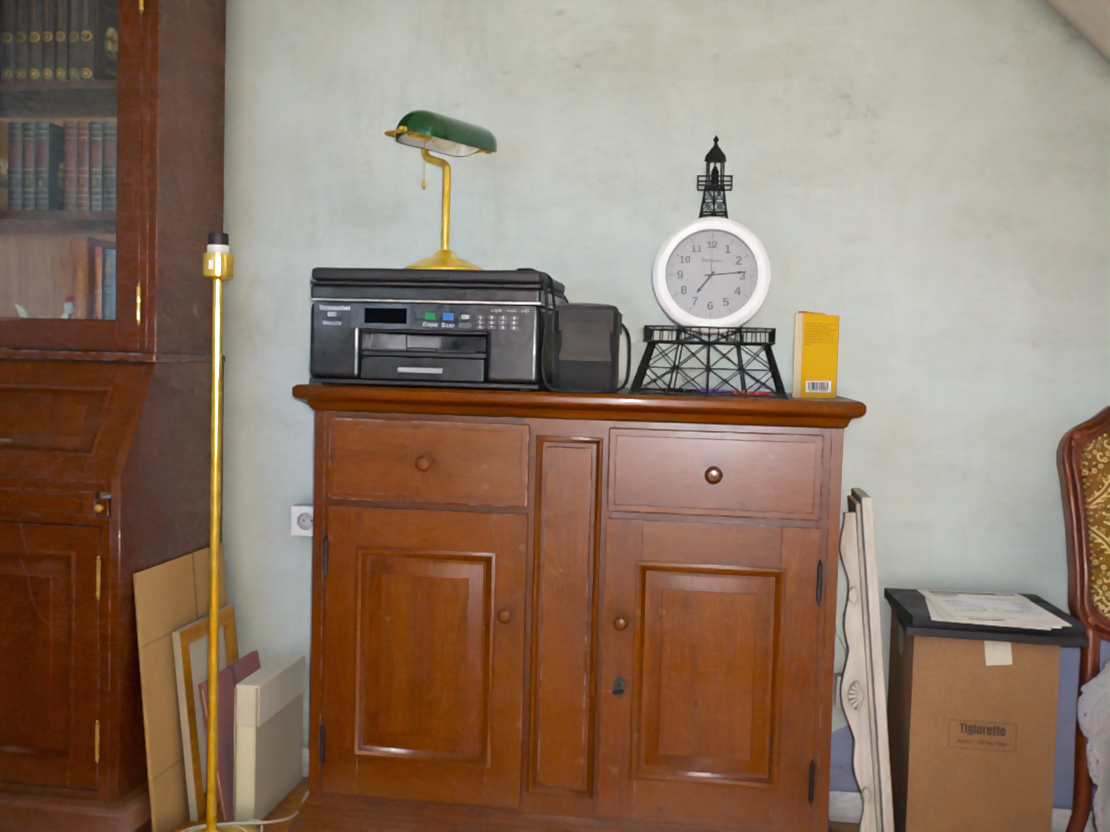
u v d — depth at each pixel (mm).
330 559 2203
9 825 2232
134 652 2258
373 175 2564
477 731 2183
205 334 2538
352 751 2212
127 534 2215
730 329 2163
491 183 2525
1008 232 2369
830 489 2075
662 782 2127
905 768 2192
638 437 2101
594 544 2142
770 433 2070
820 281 2430
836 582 2081
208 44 2504
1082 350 2359
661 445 2095
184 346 2439
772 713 2095
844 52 2401
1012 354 2379
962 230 2383
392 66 2546
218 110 2565
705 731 2112
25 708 2234
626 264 2490
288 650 2647
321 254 2591
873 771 2146
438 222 2547
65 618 2220
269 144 2597
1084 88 2335
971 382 2394
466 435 2149
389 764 2205
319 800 2245
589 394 2102
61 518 2203
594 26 2476
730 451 2077
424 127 2220
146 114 2294
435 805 2214
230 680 2471
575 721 2159
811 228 2428
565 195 2502
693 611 2105
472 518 2158
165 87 2318
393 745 2210
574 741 2161
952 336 2396
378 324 2160
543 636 2161
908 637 2208
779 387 2223
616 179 2484
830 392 2216
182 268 2418
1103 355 2353
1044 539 2387
